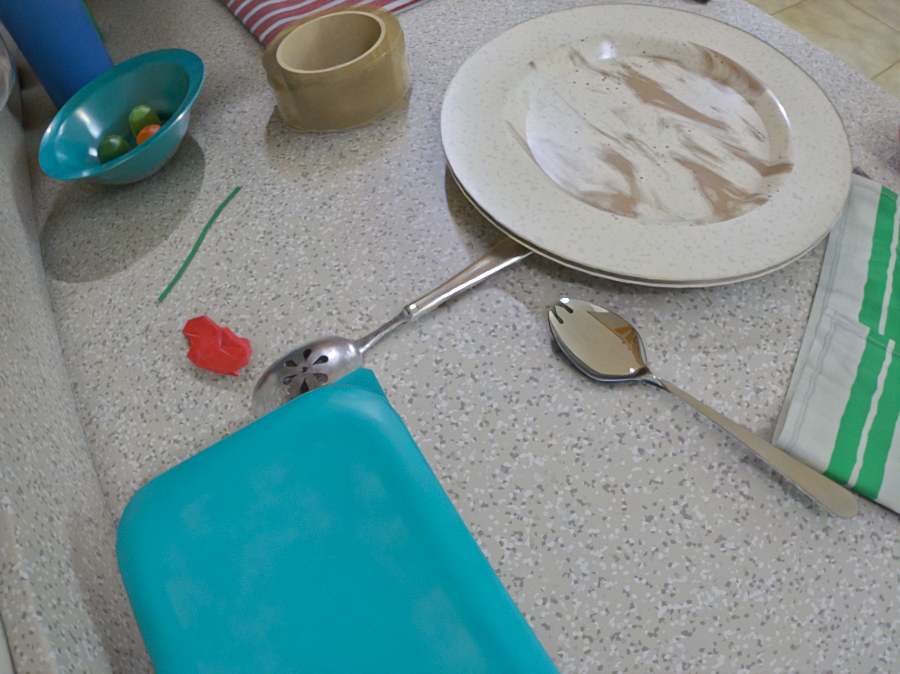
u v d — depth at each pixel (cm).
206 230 41.1
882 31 189.8
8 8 41.6
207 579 21.9
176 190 43.9
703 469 29.0
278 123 46.2
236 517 23.1
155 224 42.3
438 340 34.5
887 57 181.3
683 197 36.2
